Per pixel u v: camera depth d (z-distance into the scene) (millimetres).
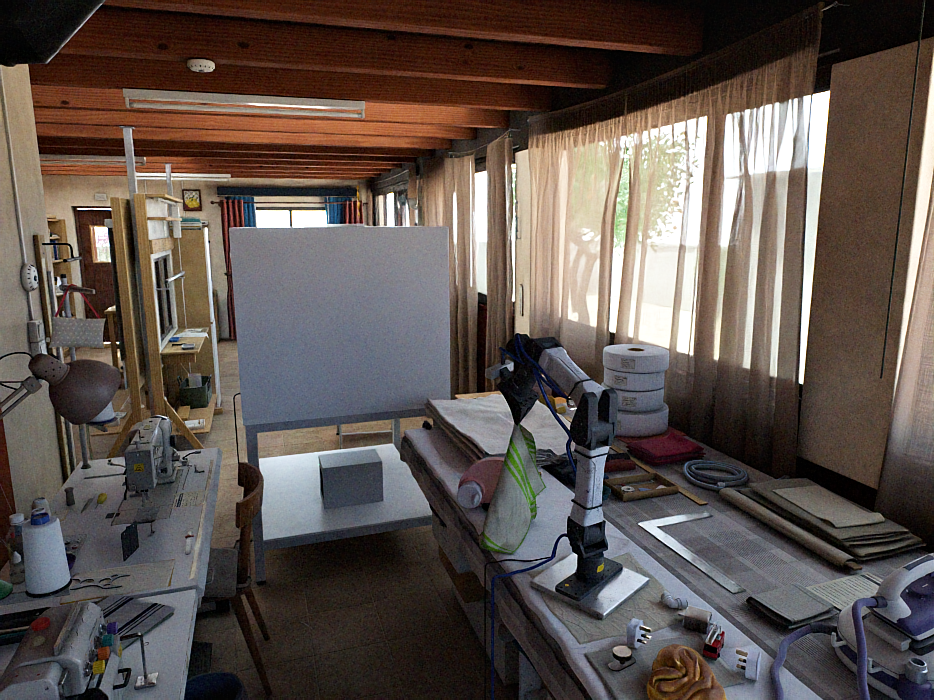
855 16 1997
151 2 2052
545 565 1664
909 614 1220
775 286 2304
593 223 3492
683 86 2712
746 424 2515
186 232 5935
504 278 4714
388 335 3185
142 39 2661
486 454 2268
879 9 1921
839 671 1295
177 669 1458
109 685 1271
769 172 2292
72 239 9355
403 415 3298
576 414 1478
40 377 1737
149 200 4720
